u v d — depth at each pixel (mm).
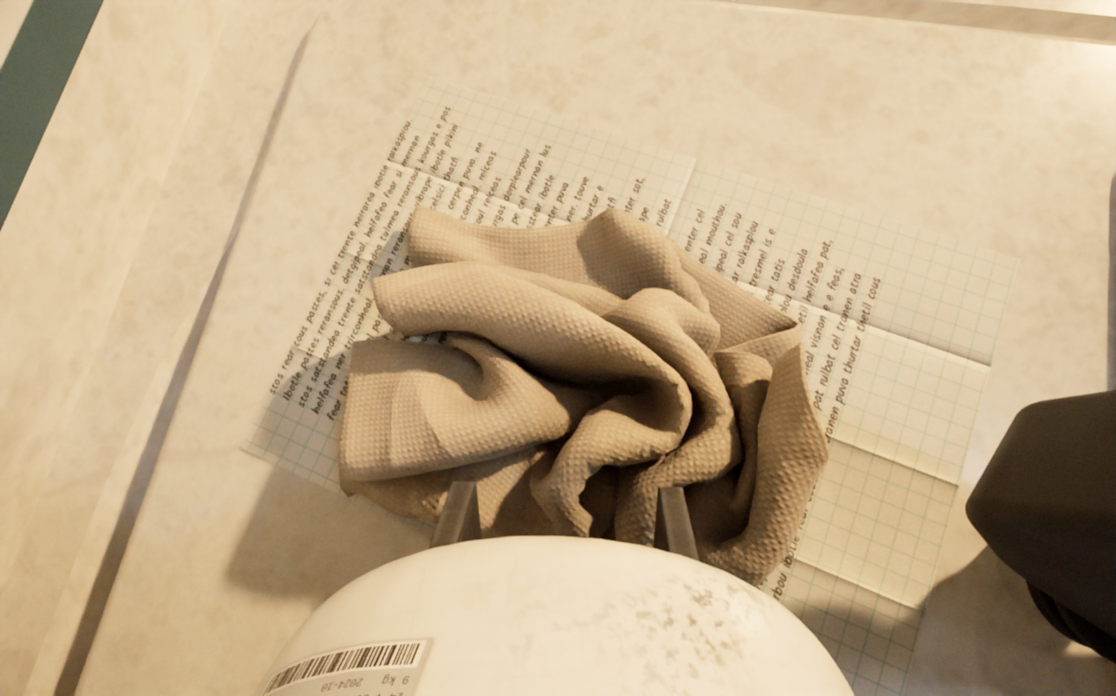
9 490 154
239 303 164
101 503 162
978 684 125
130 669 144
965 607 129
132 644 145
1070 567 86
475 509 97
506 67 174
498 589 58
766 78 164
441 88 174
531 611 55
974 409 138
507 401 122
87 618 161
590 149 164
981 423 138
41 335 155
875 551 133
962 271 146
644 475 115
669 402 122
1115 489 69
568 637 52
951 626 129
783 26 168
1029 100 155
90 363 171
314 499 149
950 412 139
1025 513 81
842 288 148
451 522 88
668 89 167
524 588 57
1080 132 152
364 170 170
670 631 54
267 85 188
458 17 180
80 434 166
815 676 57
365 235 165
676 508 90
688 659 51
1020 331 142
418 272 138
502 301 124
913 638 128
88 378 170
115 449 164
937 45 162
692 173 160
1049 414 89
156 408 170
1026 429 92
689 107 165
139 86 169
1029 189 150
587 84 170
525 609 55
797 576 134
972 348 142
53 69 150
